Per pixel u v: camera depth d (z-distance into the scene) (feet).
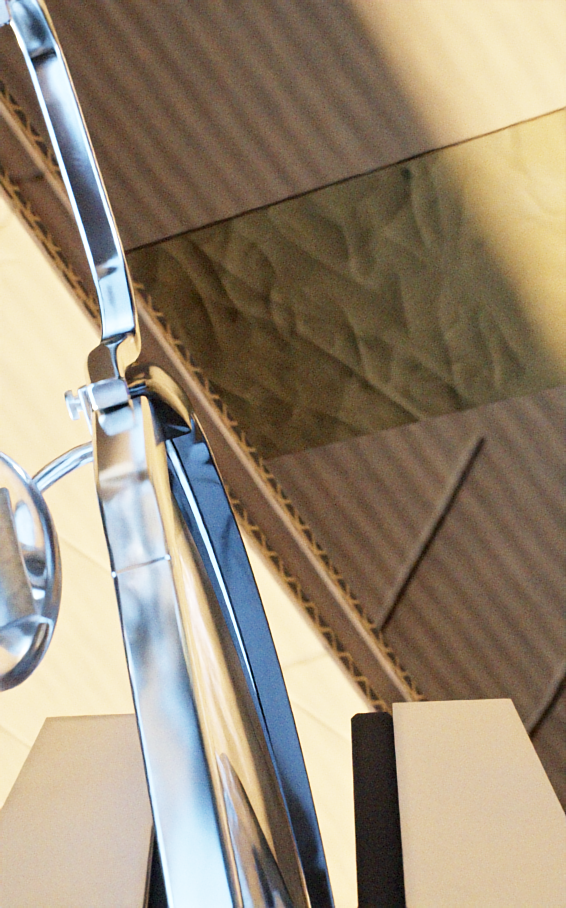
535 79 1.529
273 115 1.624
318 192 1.651
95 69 1.654
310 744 1.759
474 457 1.762
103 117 1.679
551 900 0.326
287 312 1.733
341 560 1.886
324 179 1.644
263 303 1.736
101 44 1.638
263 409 1.806
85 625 1.769
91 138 1.696
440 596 1.872
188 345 1.791
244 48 1.596
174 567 0.319
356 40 1.560
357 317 1.712
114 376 0.349
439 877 0.333
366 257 1.673
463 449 1.761
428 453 1.777
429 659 1.924
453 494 1.795
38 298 1.549
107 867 0.339
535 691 1.903
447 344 1.698
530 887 0.330
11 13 0.332
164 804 0.299
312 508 1.860
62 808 0.355
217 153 1.663
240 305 1.745
